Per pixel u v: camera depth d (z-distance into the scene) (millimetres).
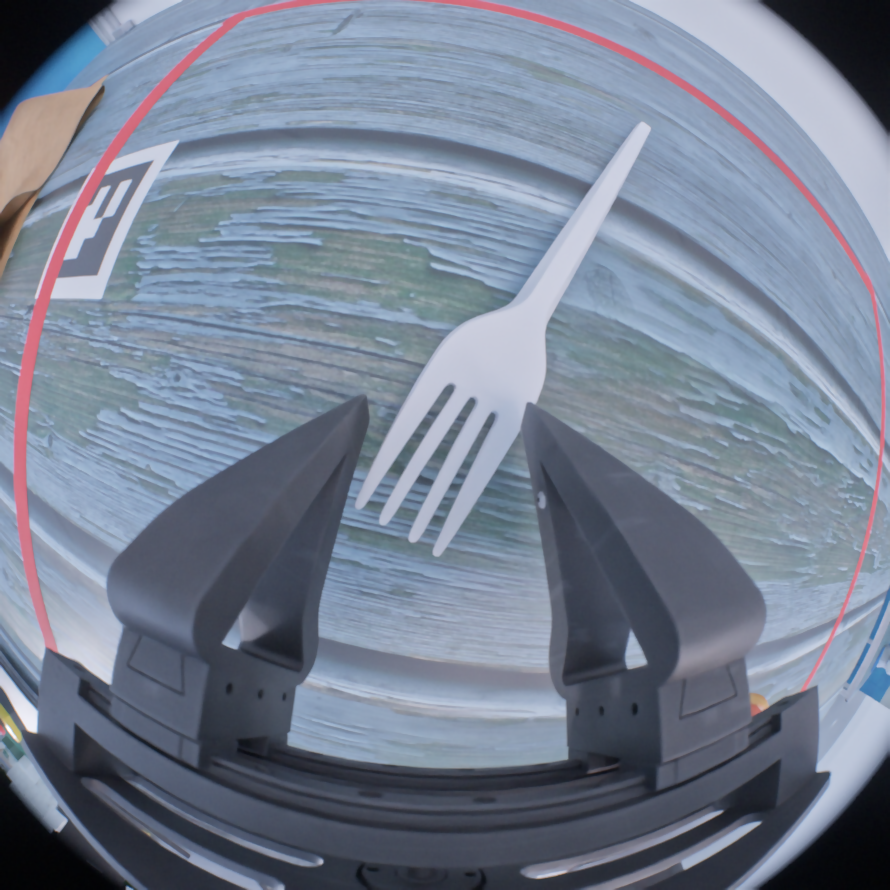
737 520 118
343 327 104
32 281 87
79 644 102
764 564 122
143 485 102
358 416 92
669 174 107
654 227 108
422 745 115
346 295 103
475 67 98
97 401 98
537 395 104
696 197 108
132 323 98
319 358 104
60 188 82
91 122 76
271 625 66
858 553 139
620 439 112
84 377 97
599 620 66
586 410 110
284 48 89
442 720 115
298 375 104
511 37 97
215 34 79
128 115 82
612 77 101
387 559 109
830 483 125
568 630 65
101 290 95
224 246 99
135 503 102
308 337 103
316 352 104
